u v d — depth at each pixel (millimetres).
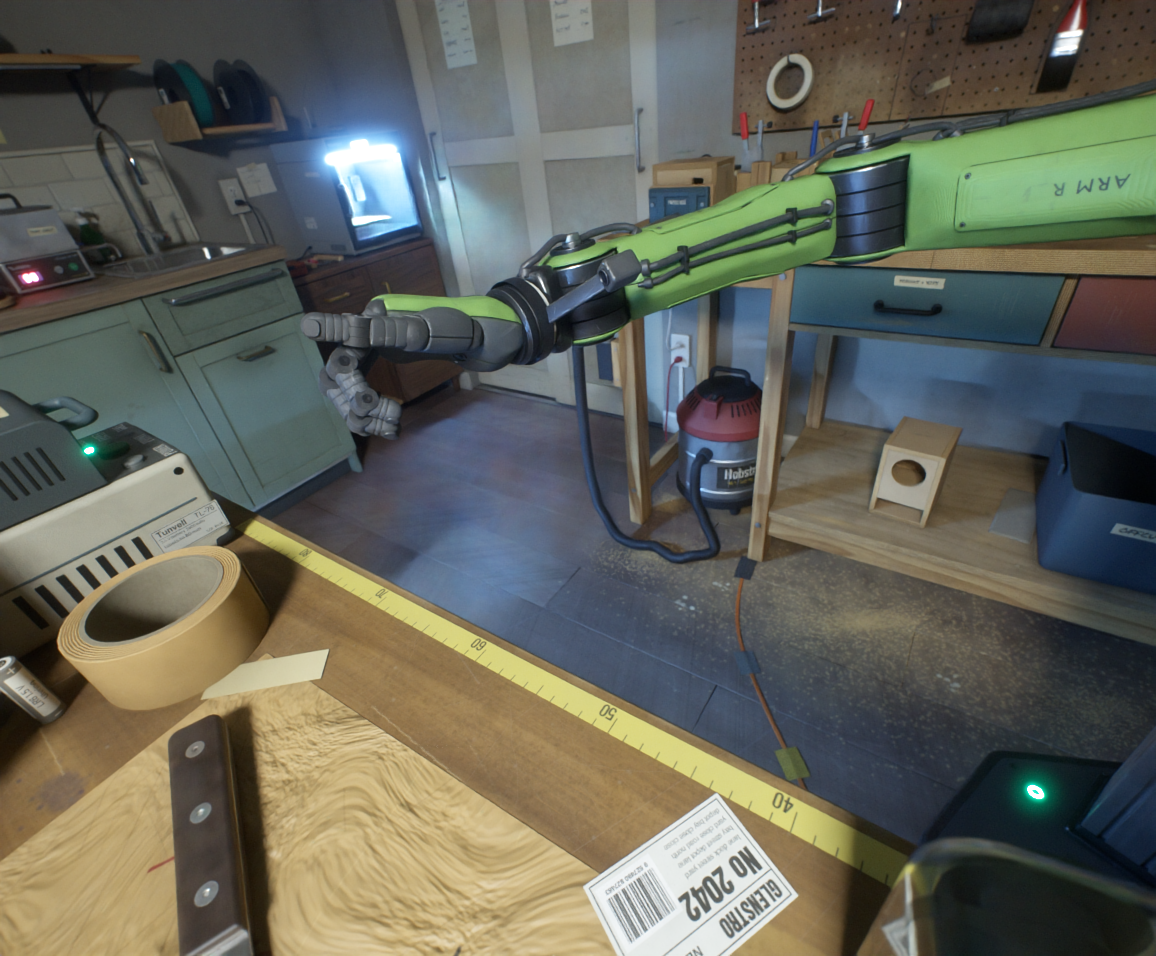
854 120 1416
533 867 251
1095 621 1189
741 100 1530
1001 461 1588
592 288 390
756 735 1185
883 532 1395
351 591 418
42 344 1389
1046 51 1182
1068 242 905
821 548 1484
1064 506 1150
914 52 1292
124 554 418
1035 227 406
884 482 1397
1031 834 766
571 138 1903
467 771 292
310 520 2036
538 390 2693
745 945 221
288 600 417
